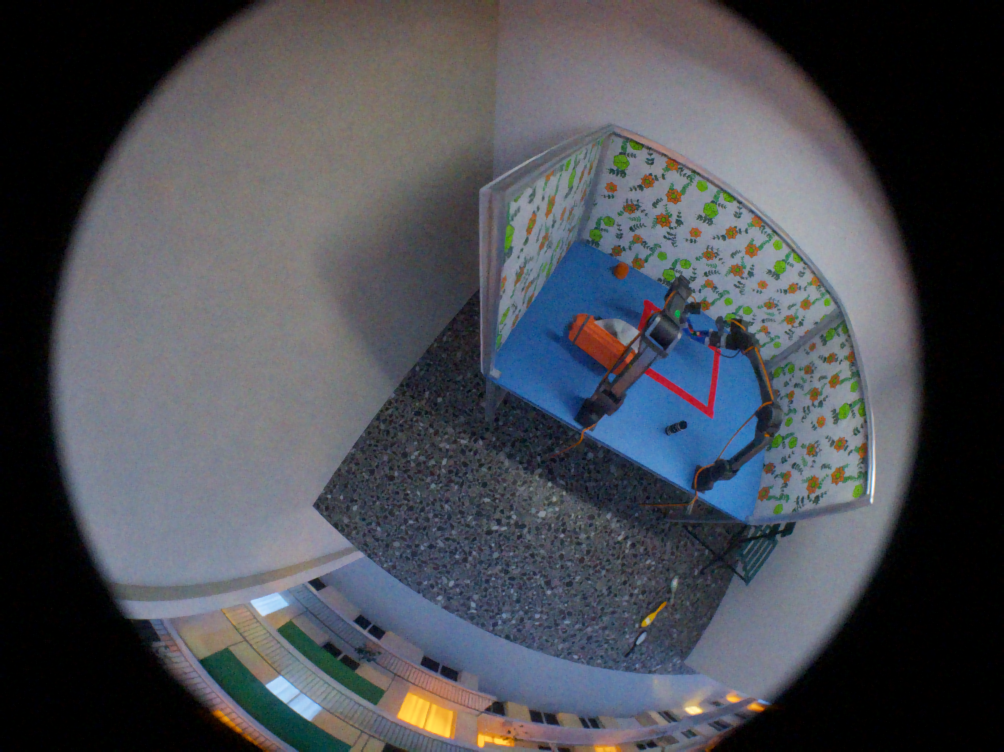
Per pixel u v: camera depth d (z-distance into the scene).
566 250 1.208
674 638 0.895
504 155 1.144
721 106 0.357
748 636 0.465
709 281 0.973
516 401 1.657
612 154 0.801
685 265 1.007
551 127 0.887
